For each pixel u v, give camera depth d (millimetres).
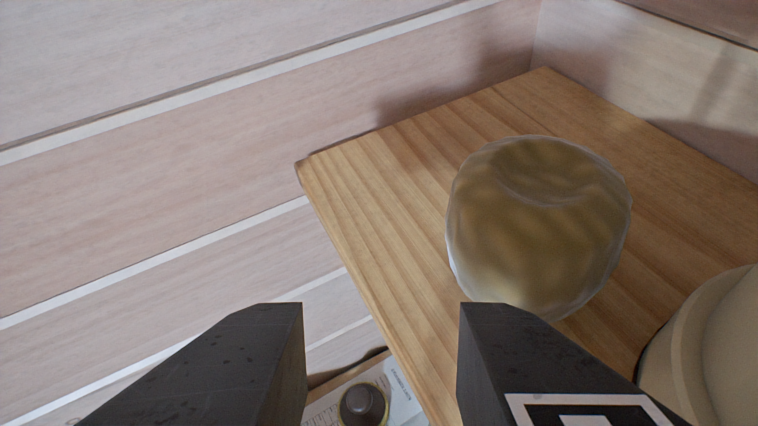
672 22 254
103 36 217
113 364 376
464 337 89
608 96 311
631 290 200
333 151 300
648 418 59
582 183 160
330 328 507
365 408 495
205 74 252
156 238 311
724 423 118
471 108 318
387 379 566
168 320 372
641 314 192
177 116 260
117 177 268
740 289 124
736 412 113
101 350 358
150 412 61
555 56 342
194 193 301
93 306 325
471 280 179
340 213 257
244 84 267
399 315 204
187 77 248
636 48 276
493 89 333
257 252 368
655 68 270
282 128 300
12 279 280
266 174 319
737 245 211
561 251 145
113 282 319
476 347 77
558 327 192
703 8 231
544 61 356
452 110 319
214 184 304
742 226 219
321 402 555
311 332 493
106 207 277
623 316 192
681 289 198
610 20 285
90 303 322
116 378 391
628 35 277
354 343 560
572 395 64
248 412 61
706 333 135
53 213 264
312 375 564
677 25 251
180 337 394
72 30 209
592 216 148
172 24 227
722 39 234
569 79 332
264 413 63
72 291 312
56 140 240
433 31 305
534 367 71
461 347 92
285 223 361
